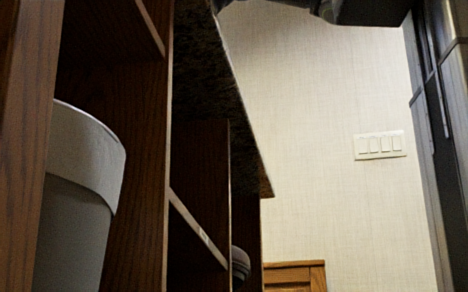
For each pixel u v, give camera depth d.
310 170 2.573
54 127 0.512
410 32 1.408
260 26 2.908
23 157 0.357
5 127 0.340
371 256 2.385
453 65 1.171
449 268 1.171
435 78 1.252
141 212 0.723
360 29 2.801
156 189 0.731
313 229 2.470
